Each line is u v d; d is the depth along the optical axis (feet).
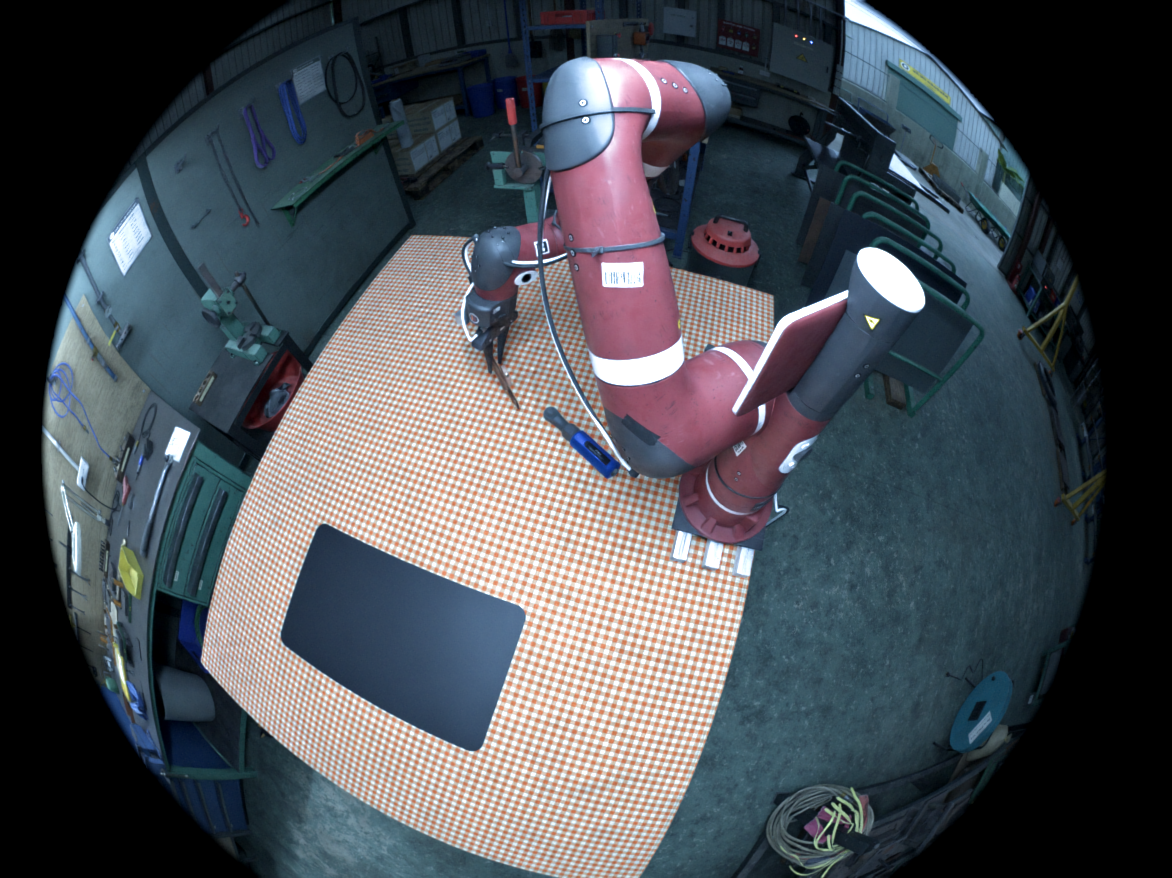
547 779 2.002
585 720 2.187
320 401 3.293
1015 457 5.140
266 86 2.393
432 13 8.132
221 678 2.131
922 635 4.078
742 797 3.463
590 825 1.824
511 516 2.791
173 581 2.531
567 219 1.101
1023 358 6.560
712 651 2.339
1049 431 5.312
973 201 10.588
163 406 2.991
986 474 5.075
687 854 3.083
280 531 2.763
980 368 6.233
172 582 2.512
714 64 9.122
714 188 8.715
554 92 0.835
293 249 5.306
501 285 2.163
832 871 1.229
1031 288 6.778
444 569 2.639
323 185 5.235
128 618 1.751
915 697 3.628
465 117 12.188
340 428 3.155
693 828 3.312
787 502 5.193
